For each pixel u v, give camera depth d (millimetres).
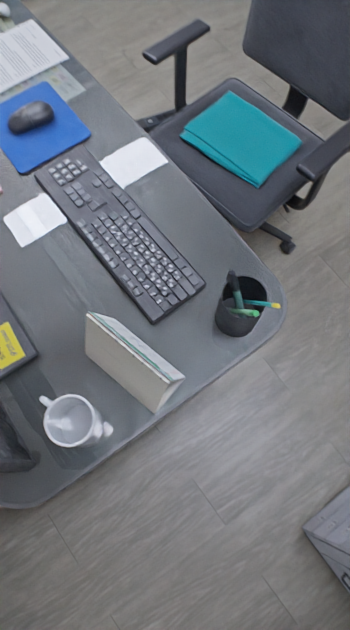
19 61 1009
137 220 833
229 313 680
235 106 1270
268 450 1405
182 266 795
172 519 1335
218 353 766
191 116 1290
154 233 818
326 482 1370
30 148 910
